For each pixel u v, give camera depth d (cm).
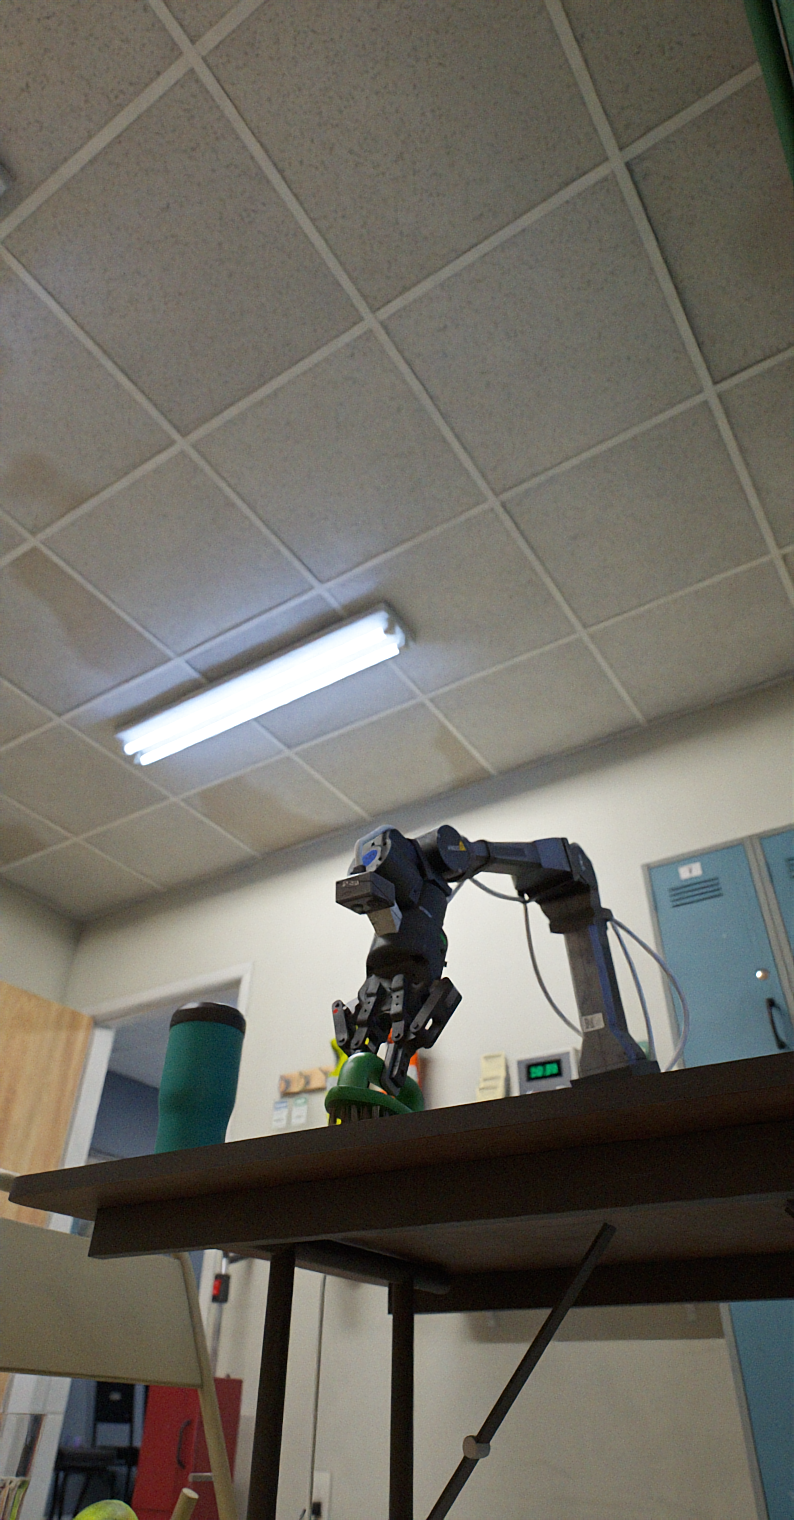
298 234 192.1
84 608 281.8
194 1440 240.6
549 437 229.3
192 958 392.6
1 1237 100.6
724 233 190.0
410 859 90.0
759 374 214.8
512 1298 105.3
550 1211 60.0
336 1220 68.6
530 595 272.4
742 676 298.5
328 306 204.1
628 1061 103.6
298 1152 65.5
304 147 178.9
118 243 194.2
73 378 219.7
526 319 205.1
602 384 217.3
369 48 165.6
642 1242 90.0
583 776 325.2
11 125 177.3
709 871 233.8
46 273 199.9
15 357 215.7
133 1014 401.2
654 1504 201.1
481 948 309.4
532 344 209.7
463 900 325.2
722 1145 56.3
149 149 180.0
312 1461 106.4
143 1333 110.6
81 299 204.3
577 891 114.7
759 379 215.8
